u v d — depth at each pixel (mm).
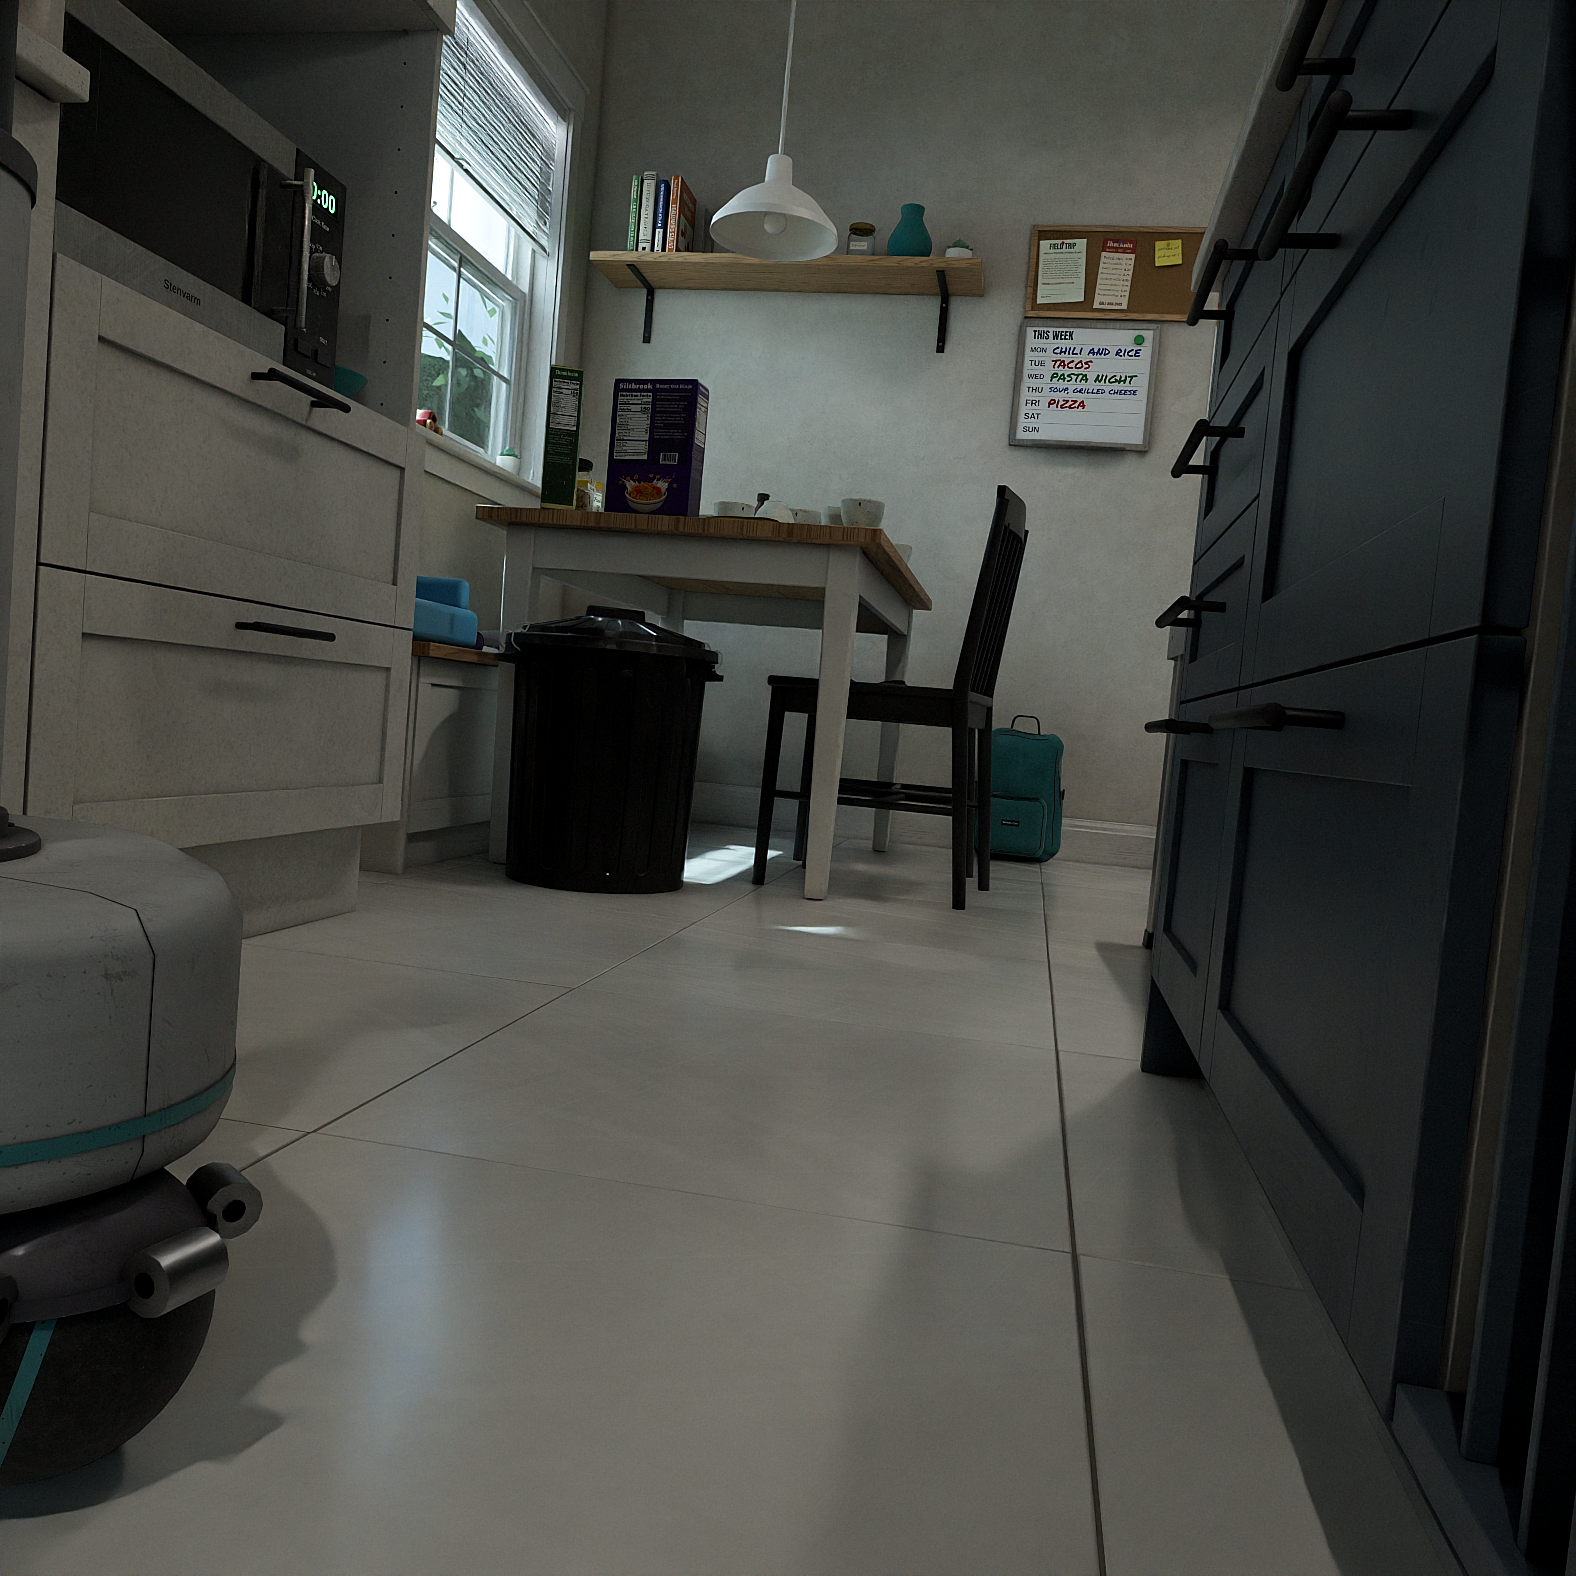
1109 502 3865
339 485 1737
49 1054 503
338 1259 792
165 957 543
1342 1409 716
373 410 1945
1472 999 477
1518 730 475
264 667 1608
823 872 2560
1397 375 651
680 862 2547
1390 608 593
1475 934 476
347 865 1964
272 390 1557
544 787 2411
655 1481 594
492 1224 864
